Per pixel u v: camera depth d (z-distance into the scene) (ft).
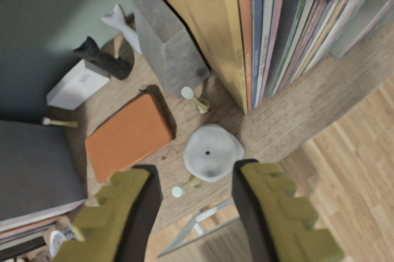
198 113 0.979
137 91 1.104
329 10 0.340
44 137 1.100
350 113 2.549
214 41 0.391
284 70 0.585
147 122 0.980
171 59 0.675
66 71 1.207
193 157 0.734
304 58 0.592
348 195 2.461
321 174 2.618
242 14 0.222
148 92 1.027
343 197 2.482
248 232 0.202
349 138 2.530
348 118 2.554
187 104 1.001
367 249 2.257
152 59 0.794
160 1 0.607
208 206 3.083
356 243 2.331
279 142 0.853
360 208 2.379
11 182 0.743
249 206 0.197
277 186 0.198
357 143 2.485
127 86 1.130
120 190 0.203
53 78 1.177
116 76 1.067
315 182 2.634
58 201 0.947
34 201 0.810
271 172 0.227
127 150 1.003
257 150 0.879
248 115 0.904
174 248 1.679
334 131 2.609
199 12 0.323
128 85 1.128
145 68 1.102
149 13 0.615
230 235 1.472
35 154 0.970
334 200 2.520
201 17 0.339
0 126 0.821
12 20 0.672
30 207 0.771
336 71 0.794
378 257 2.173
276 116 0.866
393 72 0.702
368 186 2.374
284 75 0.648
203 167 0.723
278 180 0.209
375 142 2.394
